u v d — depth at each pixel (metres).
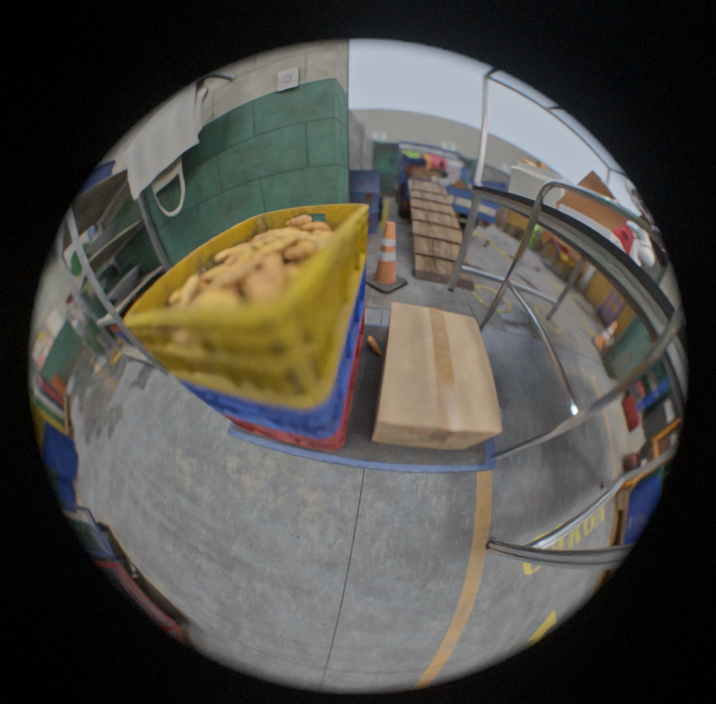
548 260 3.118
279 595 0.293
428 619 0.212
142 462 0.496
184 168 0.249
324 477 0.608
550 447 0.594
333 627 0.207
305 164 0.383
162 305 0.217
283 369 0.185
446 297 1.246
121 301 0.488
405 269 1.475
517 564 0.288
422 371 0.436
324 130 0.269
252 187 0.437
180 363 0.209
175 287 0.238
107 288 0.393
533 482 0.515
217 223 0.548
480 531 0.443
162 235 0.514
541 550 0.172
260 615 0.195
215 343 0.164
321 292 0.158
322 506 0.544
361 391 0.627
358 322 0.529
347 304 0.323
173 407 0.721
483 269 1.661
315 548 0.446
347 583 0.360
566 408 0.706
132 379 0.803
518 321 1.149
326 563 0.411
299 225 0.406
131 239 0.432
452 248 1.446
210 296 0.179
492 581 0.273
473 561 0.366
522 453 0.608
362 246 0.444
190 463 0.571
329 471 0.622
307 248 0.302
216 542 0.387
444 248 1.446
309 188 0.466
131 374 0.830
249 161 0.337
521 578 0.223
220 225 0.560
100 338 0.874
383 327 0.802
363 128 2.063
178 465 0.551
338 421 0.366
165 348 0.174
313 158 0.365
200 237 0.592
